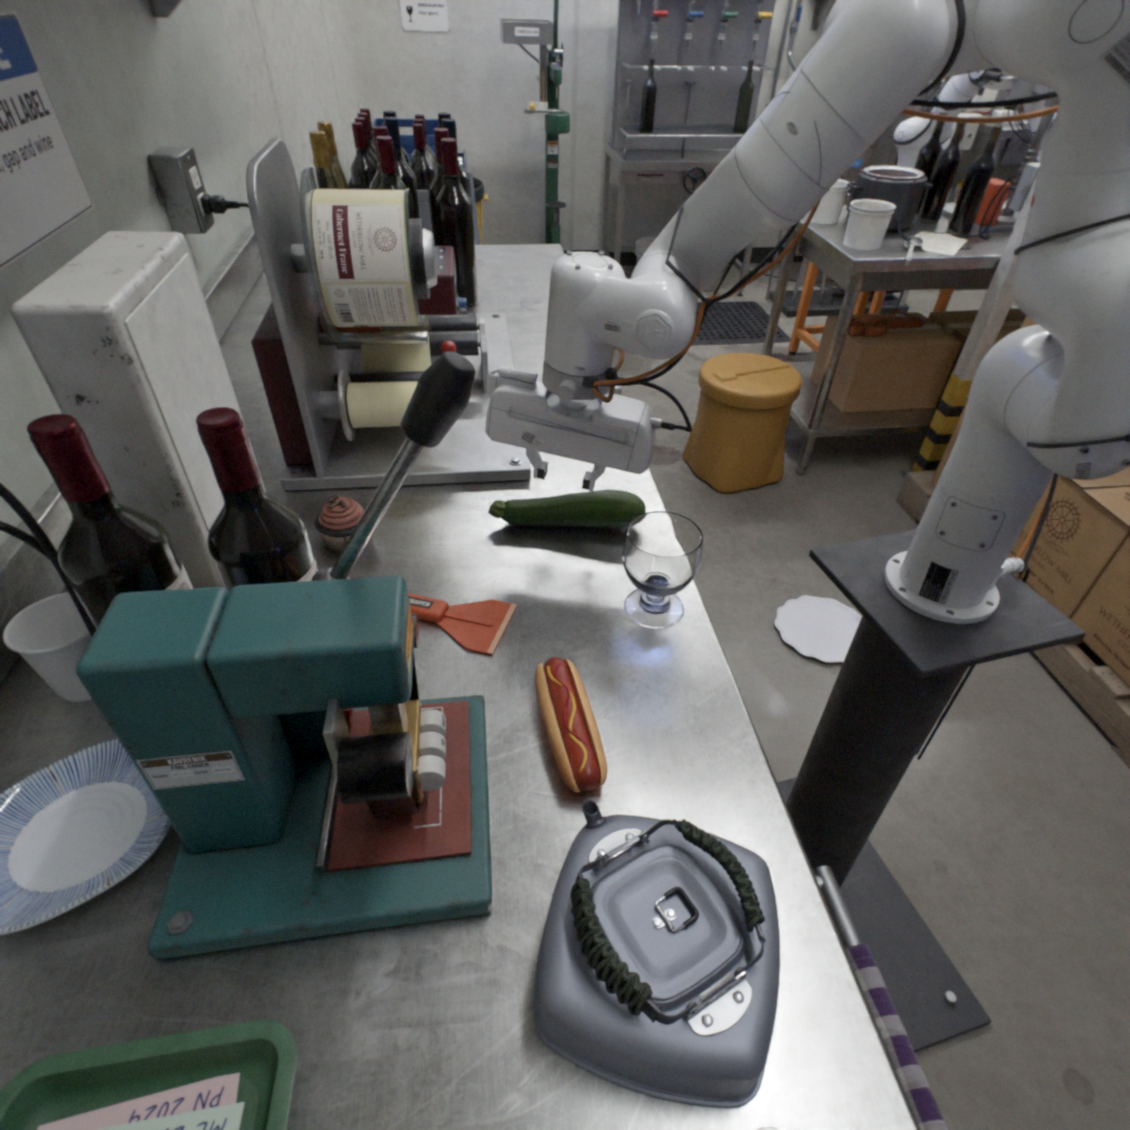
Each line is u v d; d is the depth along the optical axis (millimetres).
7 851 556
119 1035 478
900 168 2432
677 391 3243
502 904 545
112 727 446
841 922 634
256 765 503
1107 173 543
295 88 2235
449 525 916
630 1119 449
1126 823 1623
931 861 1533
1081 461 614
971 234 2400
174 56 1301
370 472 971
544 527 919
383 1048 473
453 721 643
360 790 444
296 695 449
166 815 512
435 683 711
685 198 4416
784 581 2229
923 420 2657
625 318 674
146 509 609
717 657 750
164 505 609
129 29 1135
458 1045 476
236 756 479
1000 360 683
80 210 940
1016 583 872
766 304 4140
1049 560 1977
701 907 493
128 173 1085
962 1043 1280
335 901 523
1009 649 785
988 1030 1297
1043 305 592
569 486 995
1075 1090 1238
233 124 1598
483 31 3773
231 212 1533
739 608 2126
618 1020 444
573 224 4424
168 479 594
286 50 2159
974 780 1692
